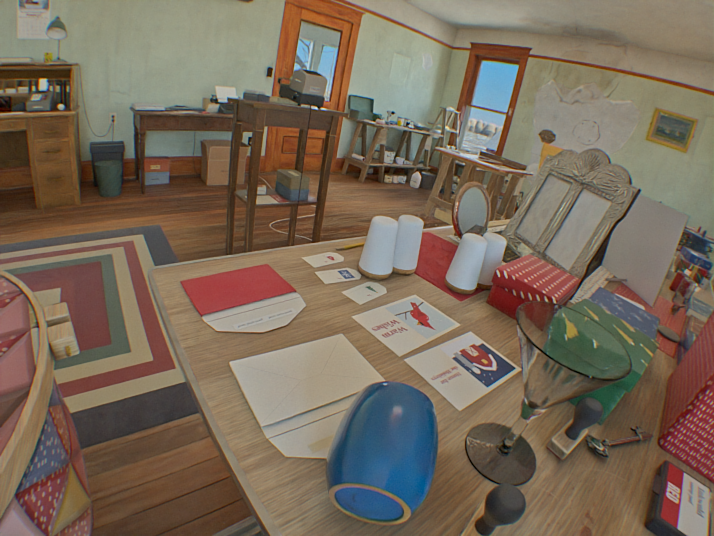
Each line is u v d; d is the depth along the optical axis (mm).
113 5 2348
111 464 824
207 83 3283
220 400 313
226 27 3099
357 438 224
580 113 3916
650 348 372
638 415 382
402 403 250
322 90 1683
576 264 673
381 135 4379
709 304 870
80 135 2710
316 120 1752
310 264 602
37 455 179
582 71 3757
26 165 2425
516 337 512
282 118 1628
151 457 888
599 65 3555
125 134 2994
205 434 1015
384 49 4421
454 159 3583
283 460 271
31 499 164
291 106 1588
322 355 397
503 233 932
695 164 2994
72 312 1330
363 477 203
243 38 3268
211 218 2605
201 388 320
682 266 1100
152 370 1184
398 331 473
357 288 558
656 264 724
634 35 2898
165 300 430
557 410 378
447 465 294
